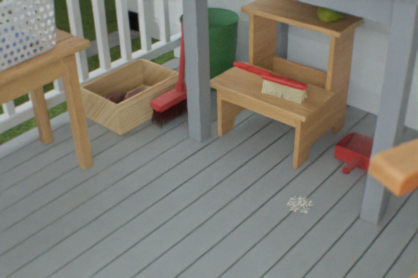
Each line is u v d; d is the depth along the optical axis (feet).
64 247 4.936
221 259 4.783
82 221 5.247
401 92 4.259
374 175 2.161
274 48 6.742
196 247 4.921
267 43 6.570
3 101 4.805
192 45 5.719
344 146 6.231
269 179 5.757
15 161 6.147
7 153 6.293
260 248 4.887
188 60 5.870
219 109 6.297
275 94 5.818
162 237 5.043
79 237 5.052
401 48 4.082
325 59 6.991
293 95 5.658
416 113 6.410
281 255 4.801
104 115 6.631
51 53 5.053
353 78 6.812
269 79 5.743
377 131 4.597
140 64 7.459
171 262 4.765
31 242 4.992
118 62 7.321
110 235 5.074
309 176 5.780
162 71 7.232
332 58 5.669
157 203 5.467
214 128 6.647
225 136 6.489
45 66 5.043
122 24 7.065
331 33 5.456
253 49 6.370
